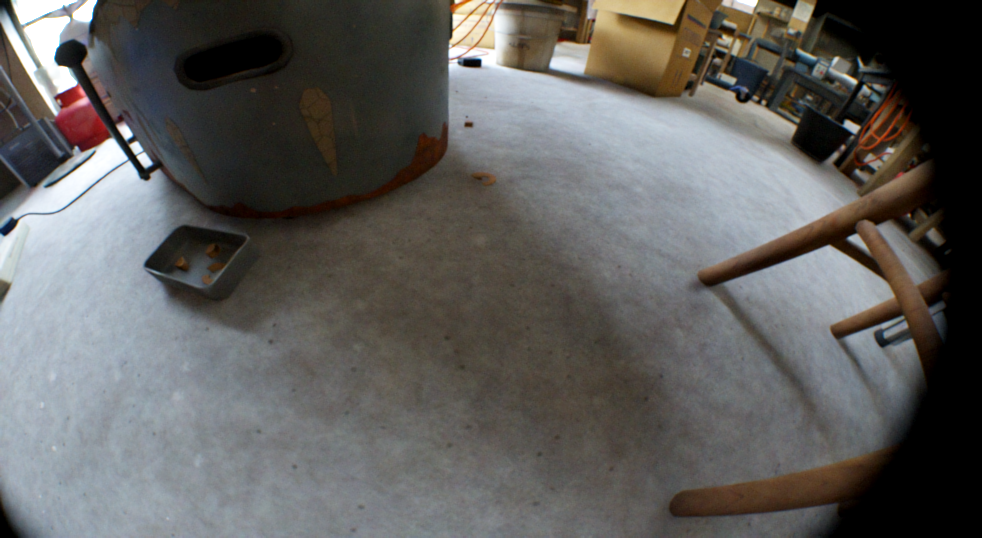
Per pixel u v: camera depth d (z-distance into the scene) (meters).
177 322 0.258
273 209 0.310
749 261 0.208
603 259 0.301
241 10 0.123
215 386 0.216
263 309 0.269
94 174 0.565
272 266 0.305
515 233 0.328
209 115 0.198
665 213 0.355
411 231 0.333
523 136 0.496
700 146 0.542
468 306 0.268
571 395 0.209
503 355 0.236
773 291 0.257
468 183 0.392
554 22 0.738
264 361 0.234
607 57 0.873
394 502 0.160
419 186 0.389
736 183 0.433
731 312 0.245
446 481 0.170
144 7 0.095
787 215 0.371
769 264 0.188
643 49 0.729
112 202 0.434
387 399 0.215
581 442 0.183
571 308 0.263
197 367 0.227
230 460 0.174
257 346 0.244
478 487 0.166
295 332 0.254
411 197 0.373
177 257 0.314
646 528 0.122
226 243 0.320
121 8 0.090
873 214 0.078
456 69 0.914
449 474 0.174
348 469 0.177
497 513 0.151
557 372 0.223
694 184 0.413
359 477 0.173
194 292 0.269
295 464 0.177
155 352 0.234
